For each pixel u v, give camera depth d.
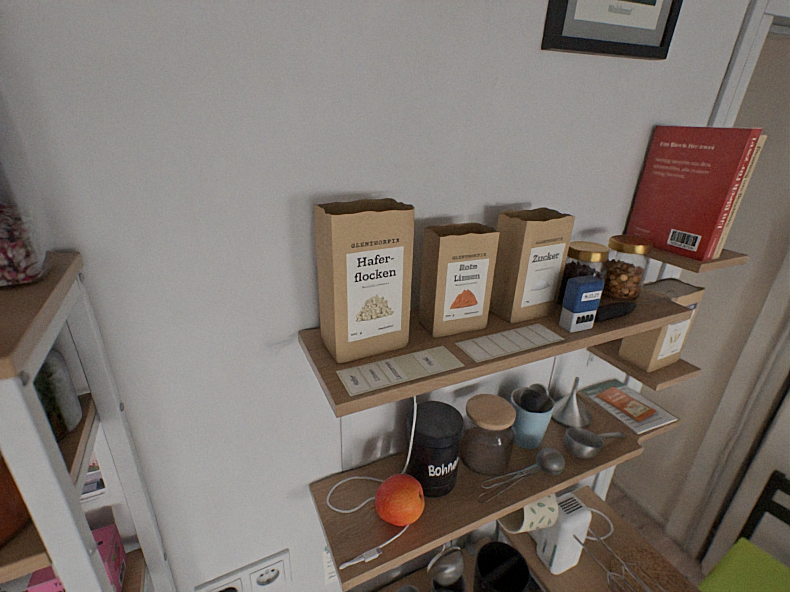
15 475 0.279
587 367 0.948
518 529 0.757
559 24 0.556
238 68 0.437
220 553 0.685
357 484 0.709
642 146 0.744
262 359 0.581
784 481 1.374
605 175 0.733
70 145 0.404
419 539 0.623
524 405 0.752
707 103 0.773
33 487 0.287
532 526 0.764
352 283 0.472
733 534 1.691
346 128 0.508
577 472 0.748
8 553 0.308
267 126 0.470
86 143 0.408
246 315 0.545
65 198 0.418
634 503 2.142
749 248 1.538
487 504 0.681
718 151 0.650
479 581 0.858
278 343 0.582
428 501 0.682
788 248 1.441
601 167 0.721
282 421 0.637
